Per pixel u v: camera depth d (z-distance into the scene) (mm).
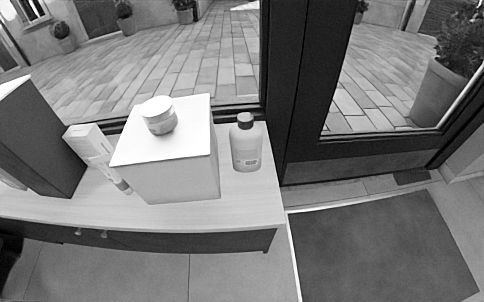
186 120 339
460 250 594
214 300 609
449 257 587
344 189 902
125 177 306
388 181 909
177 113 355
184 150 291
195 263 707
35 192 387
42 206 388
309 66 454
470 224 665
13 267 603
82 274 639
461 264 552
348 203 846
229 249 616
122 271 668
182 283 651
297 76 461
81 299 566
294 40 388
